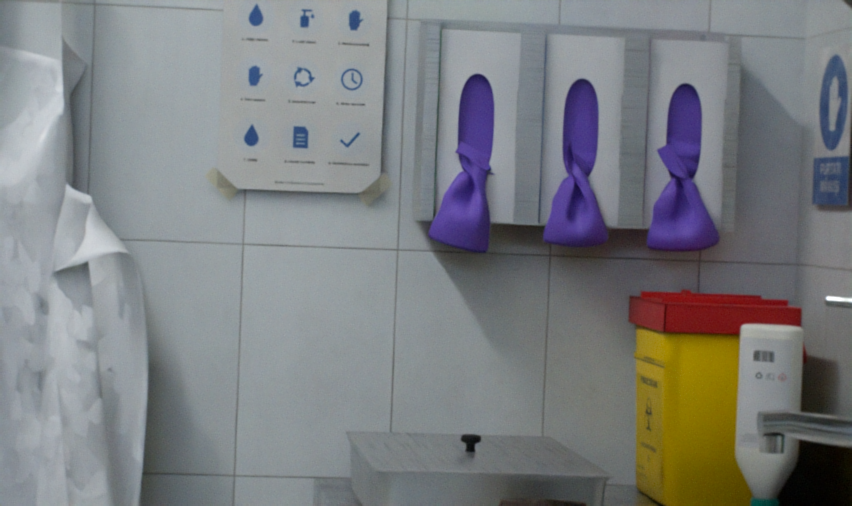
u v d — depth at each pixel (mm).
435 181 2872
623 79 2896
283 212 2936
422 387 2964
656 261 2995
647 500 2850
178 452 2929
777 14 3004
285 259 2938
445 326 2965
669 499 2780
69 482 2765
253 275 2934
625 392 2994
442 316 2964
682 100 2917
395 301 2956
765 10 3002
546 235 2884
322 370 2948
